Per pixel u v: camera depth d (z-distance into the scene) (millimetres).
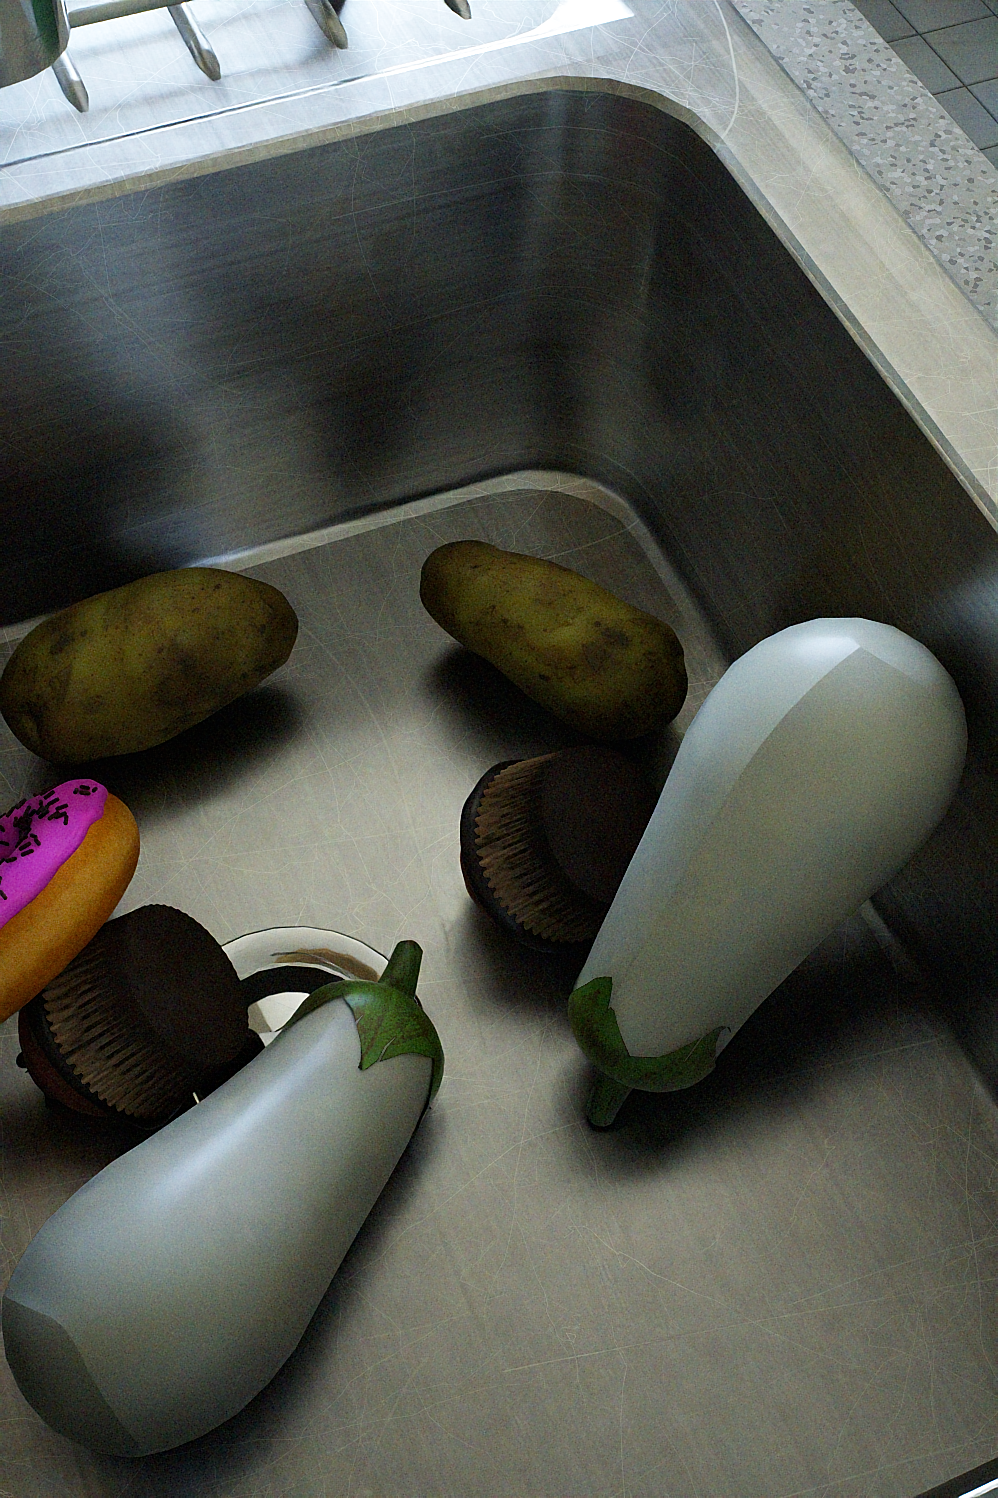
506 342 665
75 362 595
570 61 591
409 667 666
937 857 565
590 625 609
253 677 632
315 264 604
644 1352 530
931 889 574
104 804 545
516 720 654
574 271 644
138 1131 565
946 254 545
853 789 489
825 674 494
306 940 601
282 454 663
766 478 601
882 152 571
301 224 590
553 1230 549
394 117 576
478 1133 566
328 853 622
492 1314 535
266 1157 493
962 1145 567
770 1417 520
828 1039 586
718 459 630
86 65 596
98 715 607
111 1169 494
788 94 580
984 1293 541
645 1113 571
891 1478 511
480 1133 566
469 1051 582
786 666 501
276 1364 487
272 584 687
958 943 568
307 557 695
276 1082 513
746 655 522
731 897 504
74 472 630
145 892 612
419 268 623
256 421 646
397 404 667
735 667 518
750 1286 541
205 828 627
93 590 677
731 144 569
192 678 614
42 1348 462
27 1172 557
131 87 590
